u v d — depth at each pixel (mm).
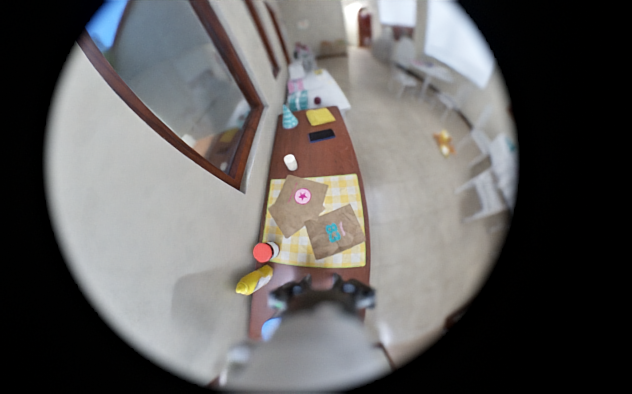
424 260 444
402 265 552
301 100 935
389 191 1005
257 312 262
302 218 456
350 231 365
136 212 103
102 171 57
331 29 3027
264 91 683
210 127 2704
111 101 60
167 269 117
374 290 64
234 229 342
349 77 2551
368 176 1192
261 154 591
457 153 660
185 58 1208
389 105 1617
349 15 3413
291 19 2911
